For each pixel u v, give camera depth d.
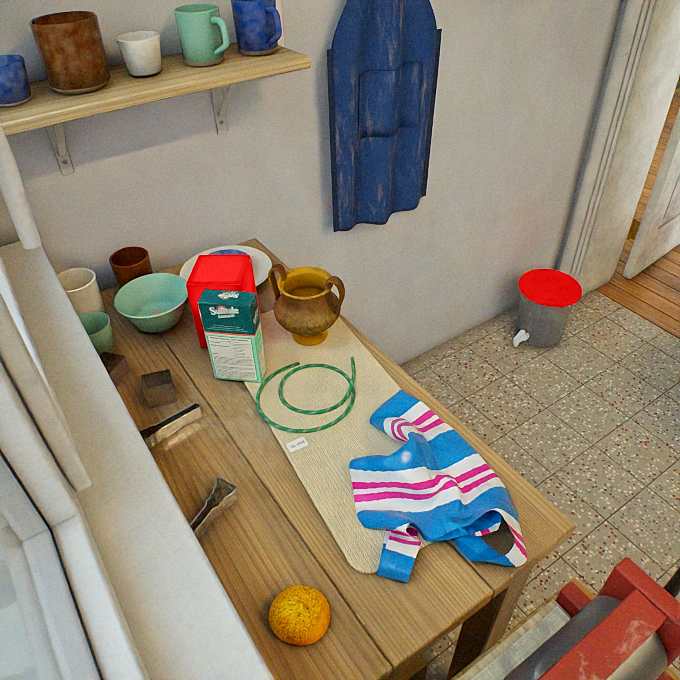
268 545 0.800
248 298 0.937
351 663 0.680
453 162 1.753
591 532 1.632
